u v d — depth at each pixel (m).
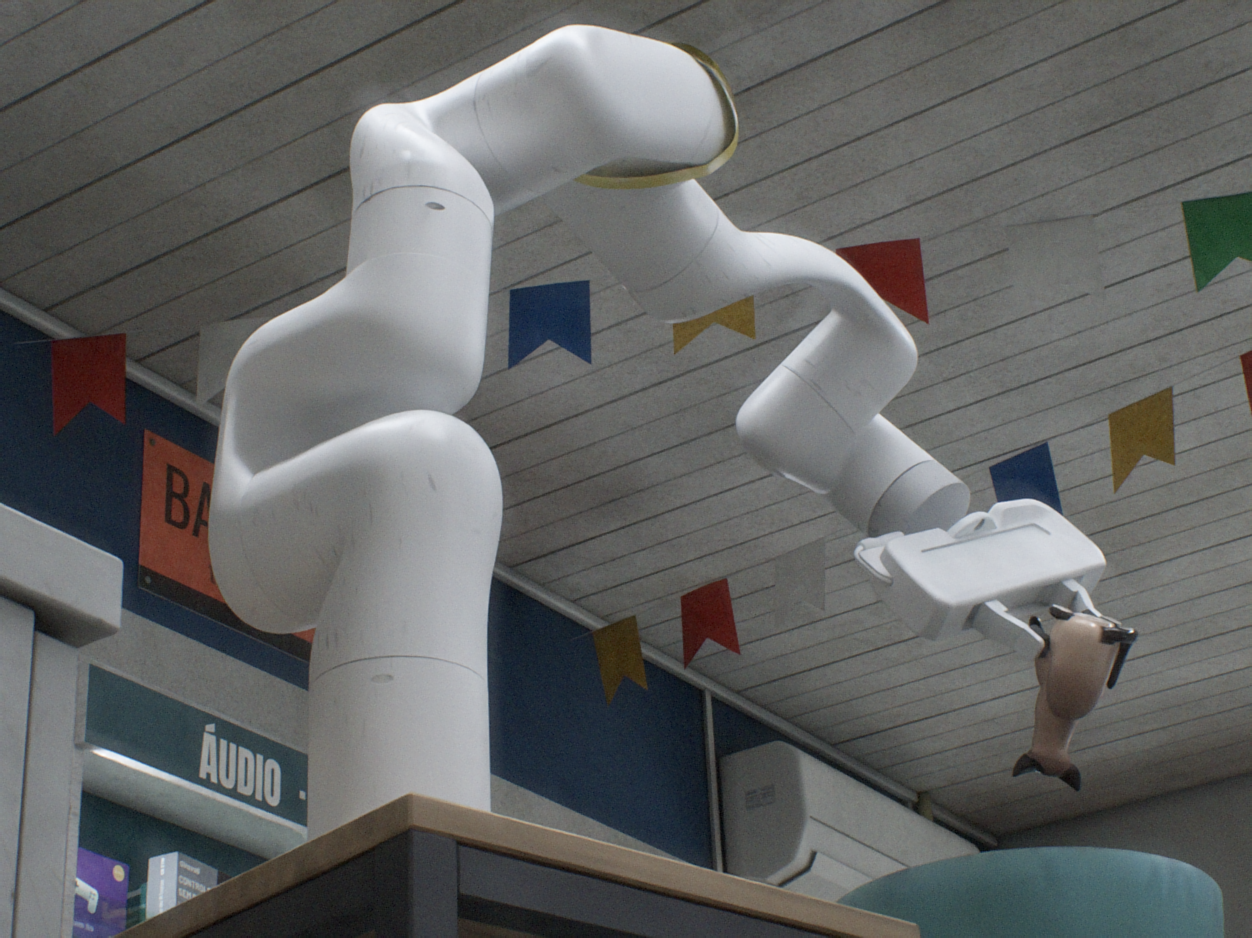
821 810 5.200
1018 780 5.963
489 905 1.063
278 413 1.466
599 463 4.487
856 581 4.966
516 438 4.398
